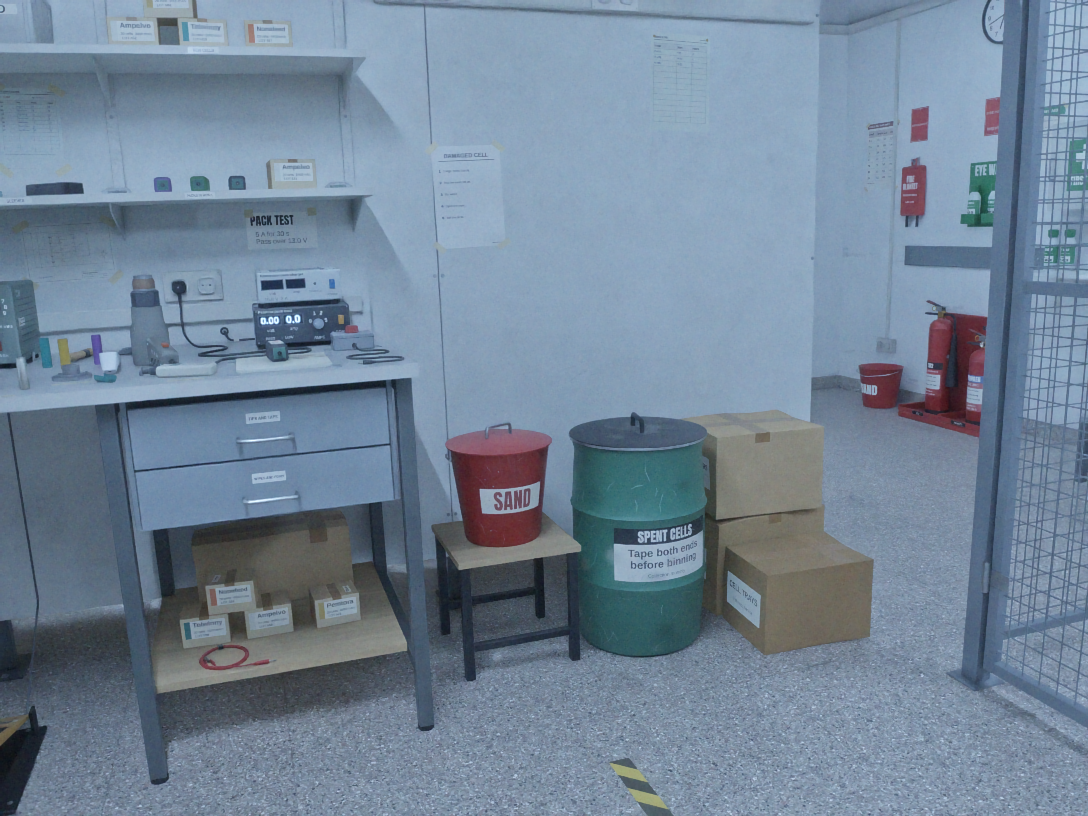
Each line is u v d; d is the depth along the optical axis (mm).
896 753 1964
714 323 2988
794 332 3097
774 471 2684
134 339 2026
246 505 1898
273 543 2405
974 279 5053
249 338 2465
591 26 2666
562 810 1816
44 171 2269
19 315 2086
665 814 1790
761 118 2905
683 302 2936
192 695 2324
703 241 2918
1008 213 2001
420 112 2551
